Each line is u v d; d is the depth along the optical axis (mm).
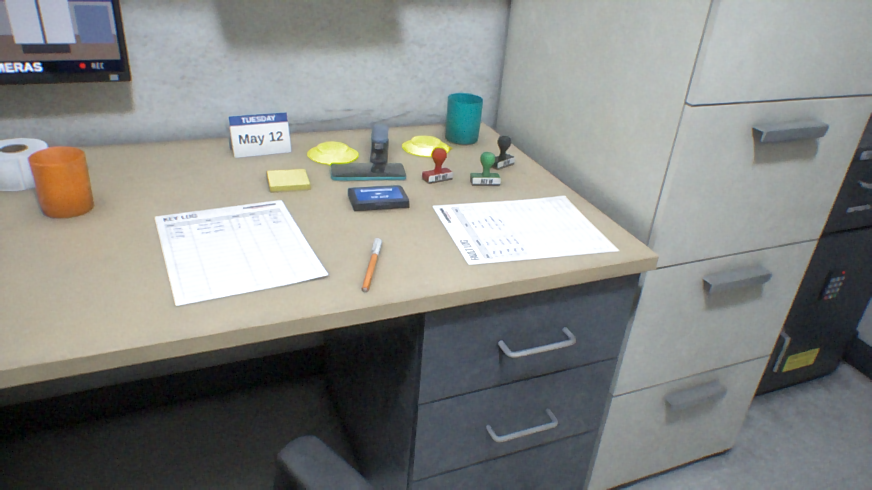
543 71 1448
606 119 1262
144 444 1593
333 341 1673
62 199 1042
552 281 1034
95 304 864
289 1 1354
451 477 1211
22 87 1238
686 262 1251
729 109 1091
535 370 1157
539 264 1051
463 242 1093
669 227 1175
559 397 1224
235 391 1778
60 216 1055
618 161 1244
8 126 1260
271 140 1362
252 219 1104
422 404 1085
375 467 1415
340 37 1432
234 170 1278
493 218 1181
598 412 1299
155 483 1496
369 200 1171
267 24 1358
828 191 1315
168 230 1049
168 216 1090
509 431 1213
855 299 1854
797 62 1102
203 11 1298
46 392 1562
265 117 1348
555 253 1085
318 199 1195
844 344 1960
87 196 1074
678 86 1075
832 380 2031
